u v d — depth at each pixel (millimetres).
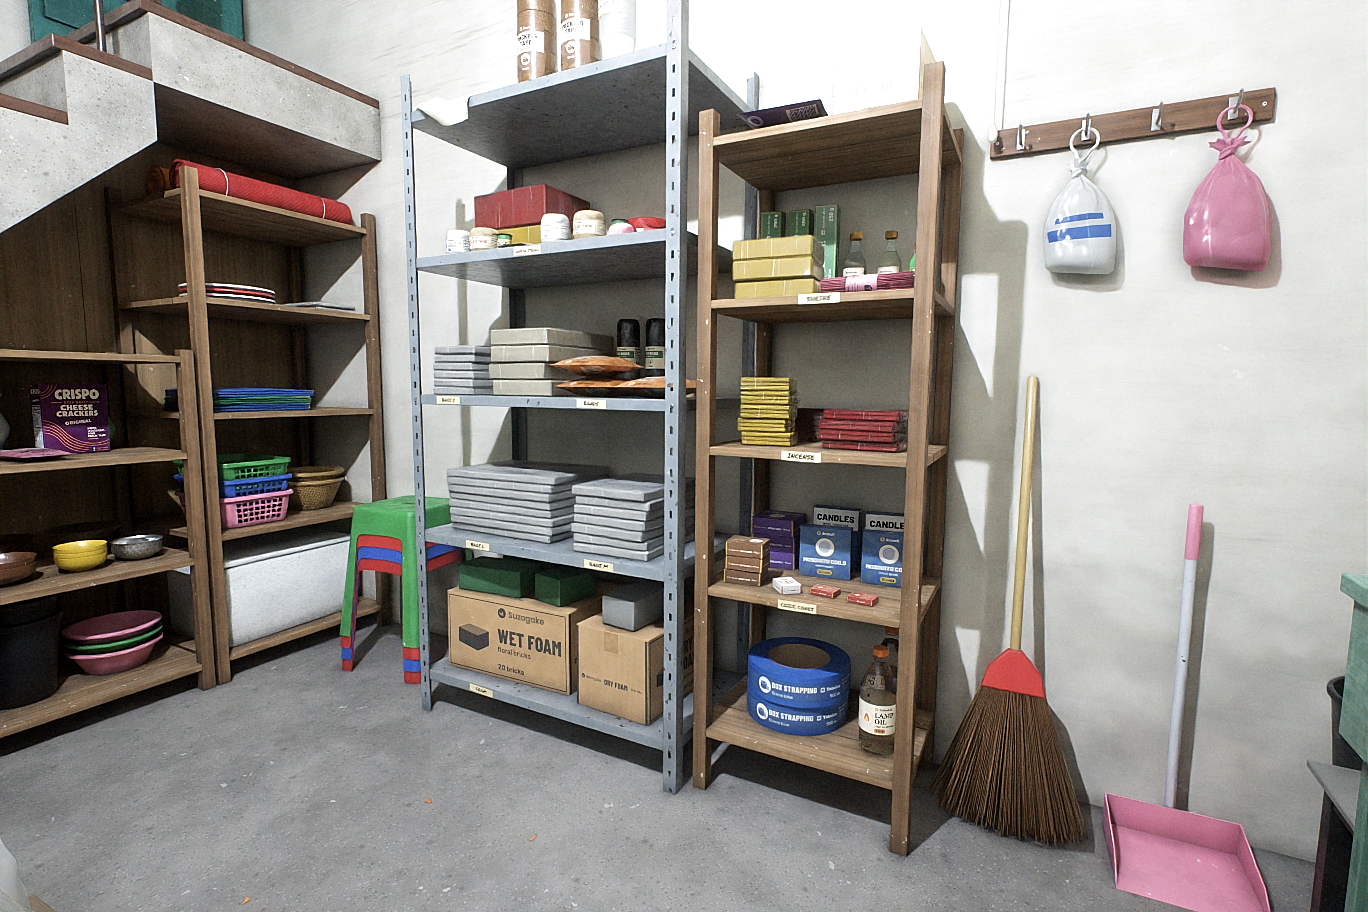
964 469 1659
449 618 2022
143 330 2369
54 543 2185
